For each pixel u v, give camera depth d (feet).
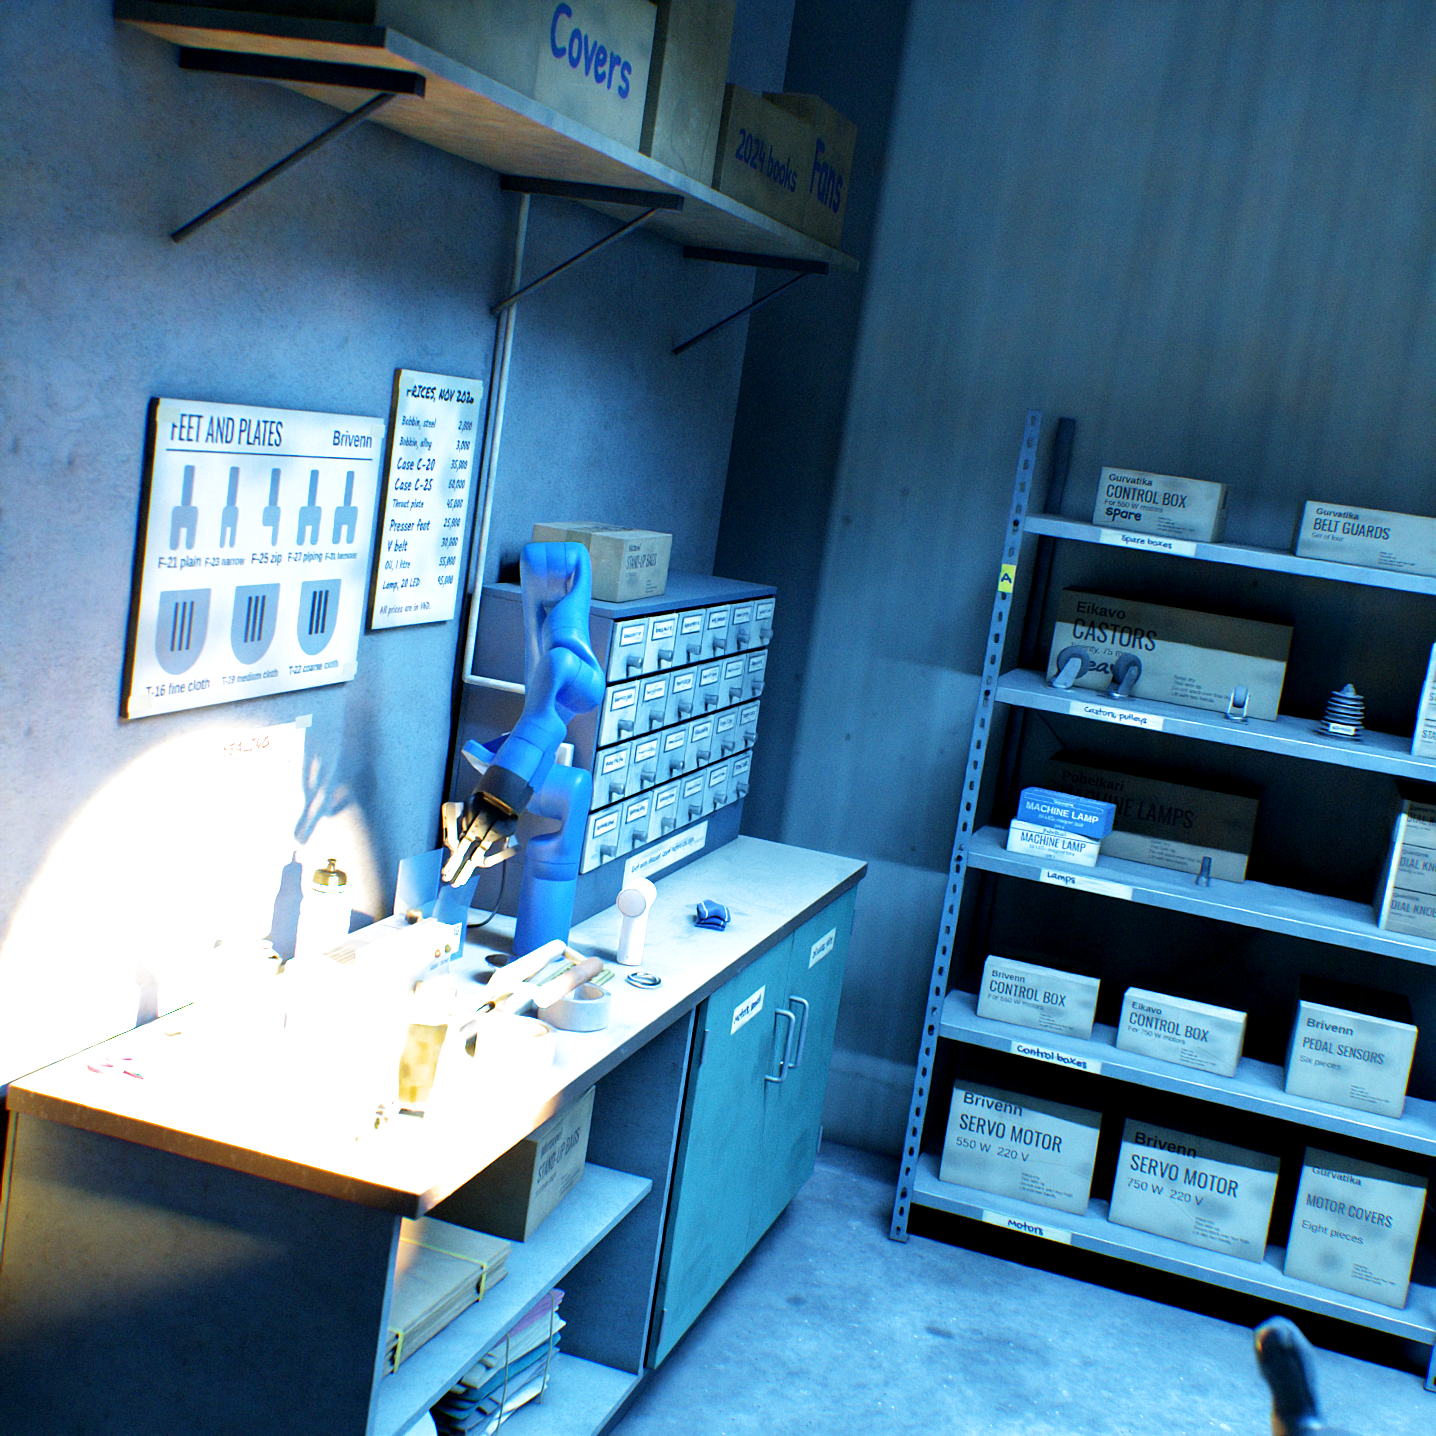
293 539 9.413
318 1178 7.707
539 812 10.736
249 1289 7.895
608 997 9.854
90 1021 8.648
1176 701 14.615
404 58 7.368
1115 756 15.568
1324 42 14.550
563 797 10.637
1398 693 14.876
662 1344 11.581
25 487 7.547
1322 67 14.572
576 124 8.943
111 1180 8.040
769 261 13.689
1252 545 14.754
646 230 13.130
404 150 9.832
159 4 7.473
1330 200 14.650
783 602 16.263
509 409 11.580
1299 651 15.058
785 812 16.456
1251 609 15.131
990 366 15.534
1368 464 14.765
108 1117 7.973
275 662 9.469
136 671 8.387
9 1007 8.079
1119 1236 14.427
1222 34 14.756
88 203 7.594
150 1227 8.007
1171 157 14.955
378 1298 7.720
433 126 9.259
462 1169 7.951
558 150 9.446
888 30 15.498
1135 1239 14.418
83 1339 8.161
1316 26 14.556
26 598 7.676
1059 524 13.851
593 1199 10.913
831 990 14.281
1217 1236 14.406
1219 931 15.471
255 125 8.560
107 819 8.471
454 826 8.902
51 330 7.522
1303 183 14.693
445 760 11.648
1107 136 15.080
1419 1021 15.092
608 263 12.608
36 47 7.171
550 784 10.661
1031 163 15.273
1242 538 15.095
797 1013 13.362
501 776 8.952
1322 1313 13.900
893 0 15.462
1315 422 14.845
